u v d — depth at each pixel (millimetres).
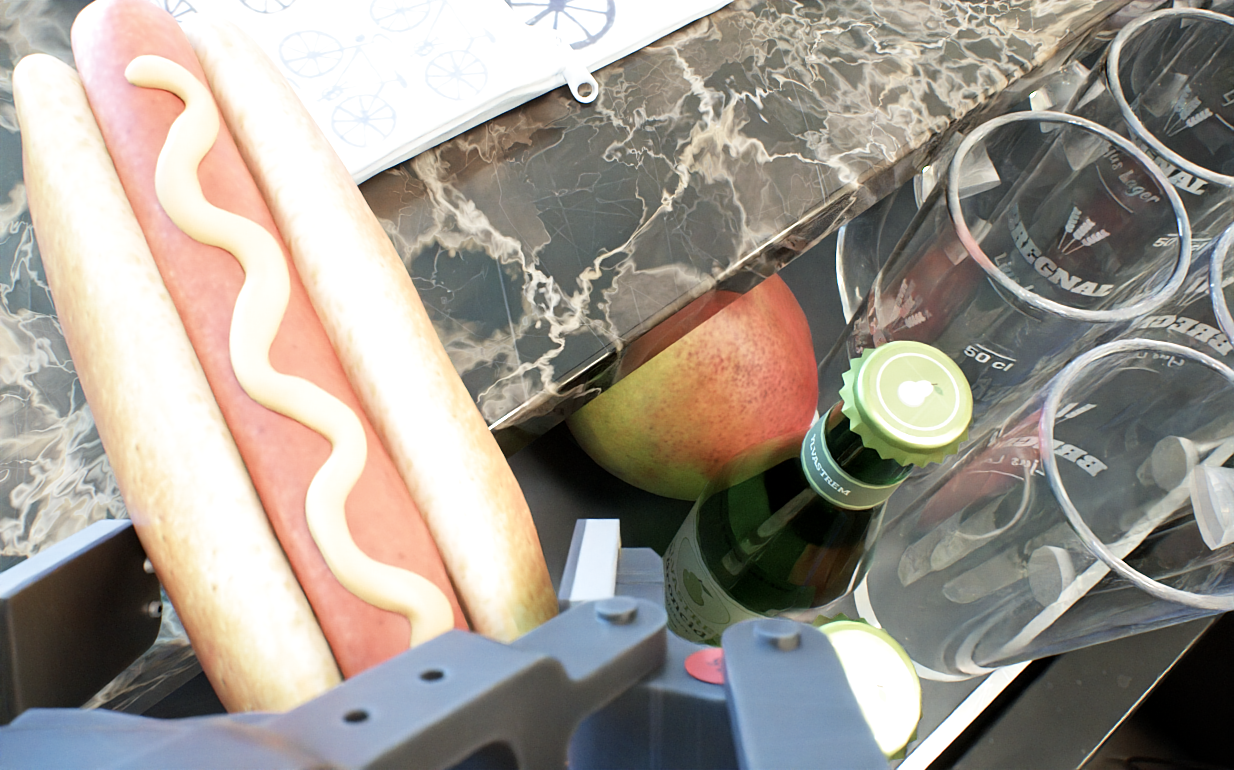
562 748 97
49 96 157
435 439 151
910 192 542
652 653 110
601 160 294
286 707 134
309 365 150
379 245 170
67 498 235
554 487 447
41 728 93
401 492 148
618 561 147
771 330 361
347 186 174
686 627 385
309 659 136
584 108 302
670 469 374
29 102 157
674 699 107
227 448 146
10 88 284
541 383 261
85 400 246
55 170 154
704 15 320
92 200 152
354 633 136
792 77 316
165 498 144
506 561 149
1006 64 328
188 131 151
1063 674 448
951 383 229
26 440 240
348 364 157
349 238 162
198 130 152
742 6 328
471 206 282
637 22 308
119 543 152
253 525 141
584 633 110
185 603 146
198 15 172
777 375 363
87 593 144
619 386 354
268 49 281
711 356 350
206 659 146
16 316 254
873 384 227
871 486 250
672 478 379
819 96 314
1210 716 1308
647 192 291
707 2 317
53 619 135
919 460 226
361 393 156
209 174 154
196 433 143
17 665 128
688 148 300
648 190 291
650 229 285
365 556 135
